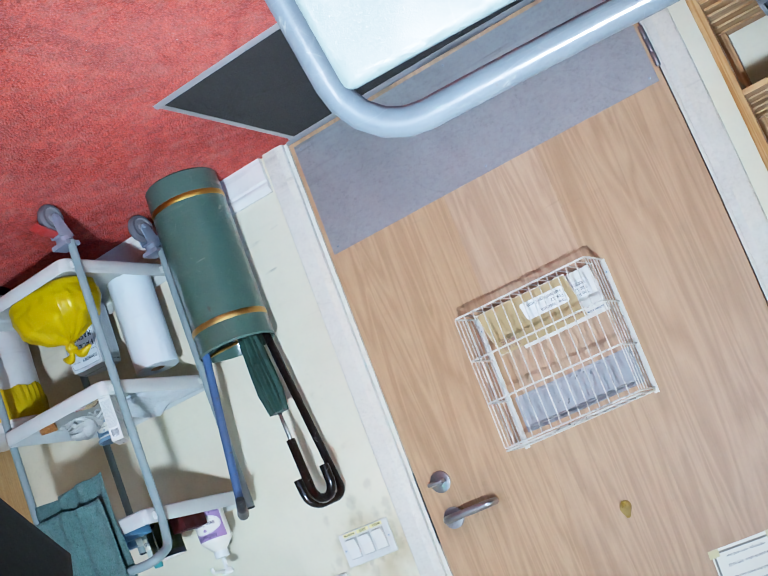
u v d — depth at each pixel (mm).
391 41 758
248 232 3051
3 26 1958
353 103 793
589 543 2611
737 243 2462
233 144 2873
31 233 2910
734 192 2450
